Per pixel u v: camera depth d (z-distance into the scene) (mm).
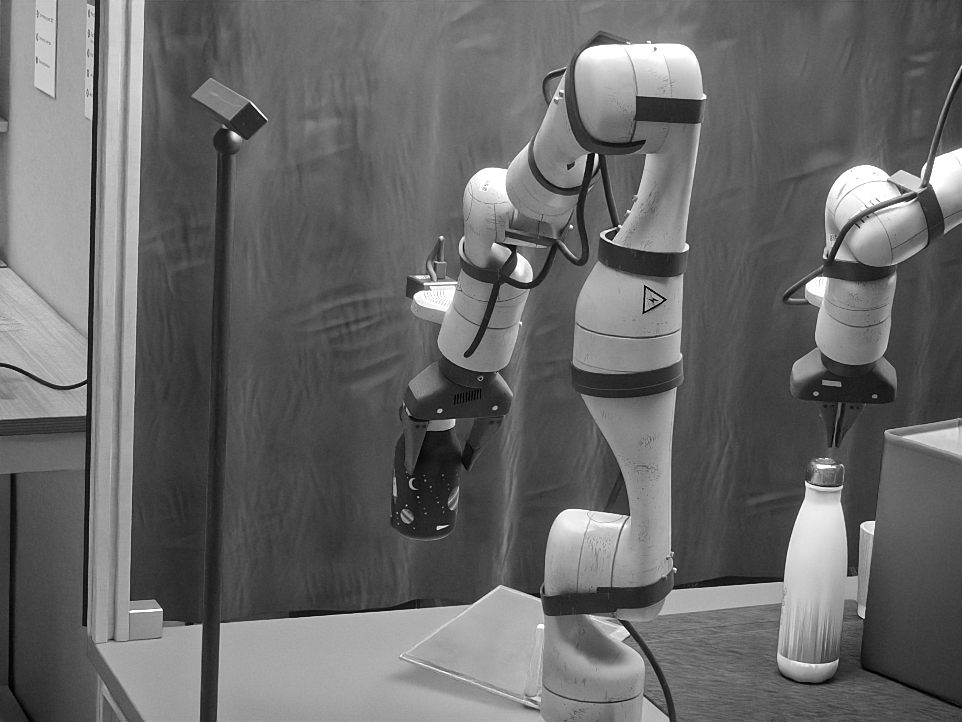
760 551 3180
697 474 3115
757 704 2728
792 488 3162
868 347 2506
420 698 2700
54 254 4169
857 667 2863
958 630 2736
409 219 2881
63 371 3745
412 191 2875
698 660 2856
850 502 3227
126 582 2804
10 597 4610
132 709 2642
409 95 2844
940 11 3077
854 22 3029
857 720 2698
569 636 2176
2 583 4556
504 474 3000
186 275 2804
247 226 2810
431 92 2861
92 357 2789
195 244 2796
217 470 2435
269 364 2869
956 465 2717
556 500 3046
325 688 2714
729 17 2979
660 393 2103
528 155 2194
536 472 3036
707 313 3065
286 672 2755
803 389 2575
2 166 4527
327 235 2857
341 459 2923
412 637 2890
